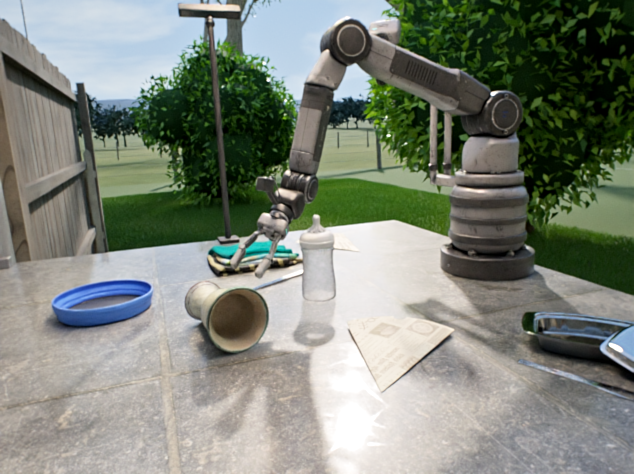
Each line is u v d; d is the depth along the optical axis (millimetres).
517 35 3879
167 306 933
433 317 825
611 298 879
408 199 8092
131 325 845
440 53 4368
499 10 3948
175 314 889
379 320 785
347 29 863
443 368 649
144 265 1245
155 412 573
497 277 999
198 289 829
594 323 726
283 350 723
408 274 1074
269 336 775
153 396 609
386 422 534
